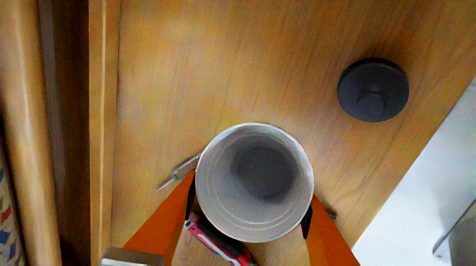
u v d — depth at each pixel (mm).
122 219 605
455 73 336
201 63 407
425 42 329
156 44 411
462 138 462
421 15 319
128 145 509
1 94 352
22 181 421
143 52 422
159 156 503
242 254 538
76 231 666
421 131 374
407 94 345
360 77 347
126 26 410
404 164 400
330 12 339
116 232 630
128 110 475
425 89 351
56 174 593
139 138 496
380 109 337
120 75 449
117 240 642
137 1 390
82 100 489
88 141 529
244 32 374
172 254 228
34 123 380
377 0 323
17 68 336
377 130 388
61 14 427
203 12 375
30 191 432
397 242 582
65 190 609
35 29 329
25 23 317
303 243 510
